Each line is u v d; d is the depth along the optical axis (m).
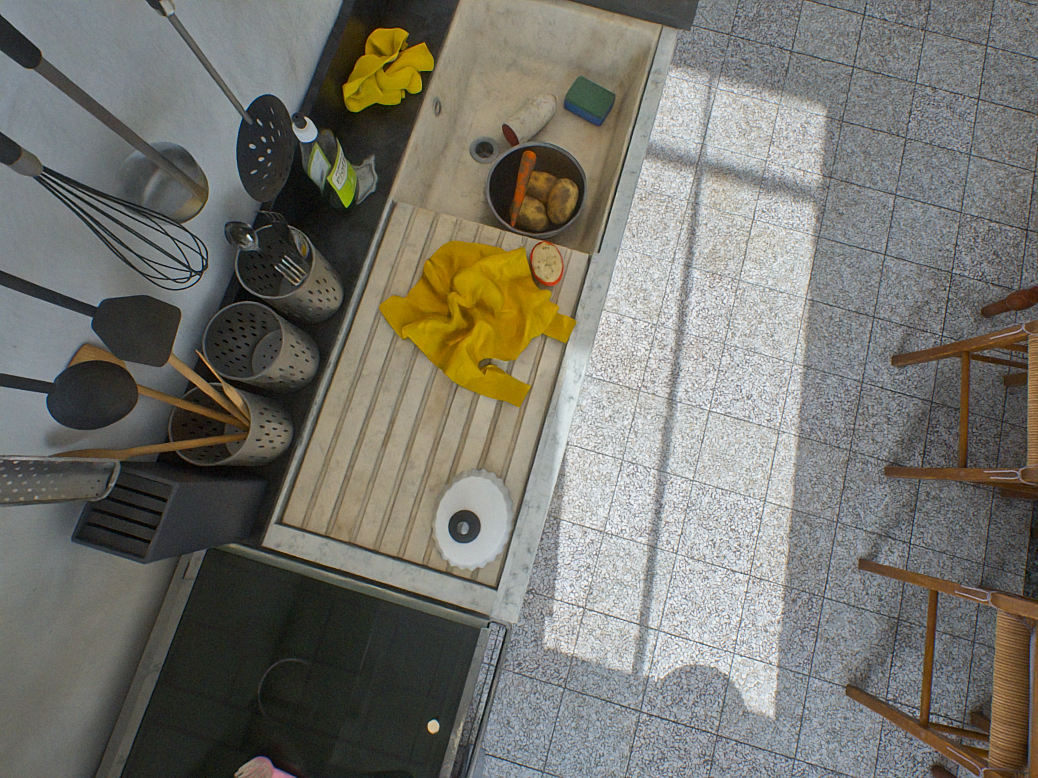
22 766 0.655
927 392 1.767
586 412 1.741
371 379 0.879
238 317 0.766
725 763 1.564
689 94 1.952
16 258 0.476
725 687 1.600
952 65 1.987
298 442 0.844
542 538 1.670
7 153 0.325
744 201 1.879
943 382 1.774
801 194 1.887
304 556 0.818
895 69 1.981
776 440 1.733
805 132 1.930
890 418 1.750
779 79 1.967
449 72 1.008
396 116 0.938
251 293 0.734
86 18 0.478
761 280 1.829
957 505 1.703
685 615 1.635
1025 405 1.763
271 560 0.843
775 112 1.943
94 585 0.687
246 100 0.711
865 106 1.952
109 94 0.519
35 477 0.417
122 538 0.596
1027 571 1.670
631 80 1.059
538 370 0.885
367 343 0.895
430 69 0.939
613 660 1.610
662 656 1.613
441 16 0.974
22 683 0.618
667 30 0.989
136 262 0.607
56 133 0.479
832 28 2.008
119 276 0.590
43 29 0.446
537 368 0.887
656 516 1.686
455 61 1.020
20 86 0.440
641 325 1.796
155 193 0.555
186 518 0.636
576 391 0.868
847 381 1.770
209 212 0.701
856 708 1.595
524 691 1.592
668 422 1.739
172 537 0.619
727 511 1.691
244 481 0.750
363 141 0.928
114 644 0.760
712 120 1.934
